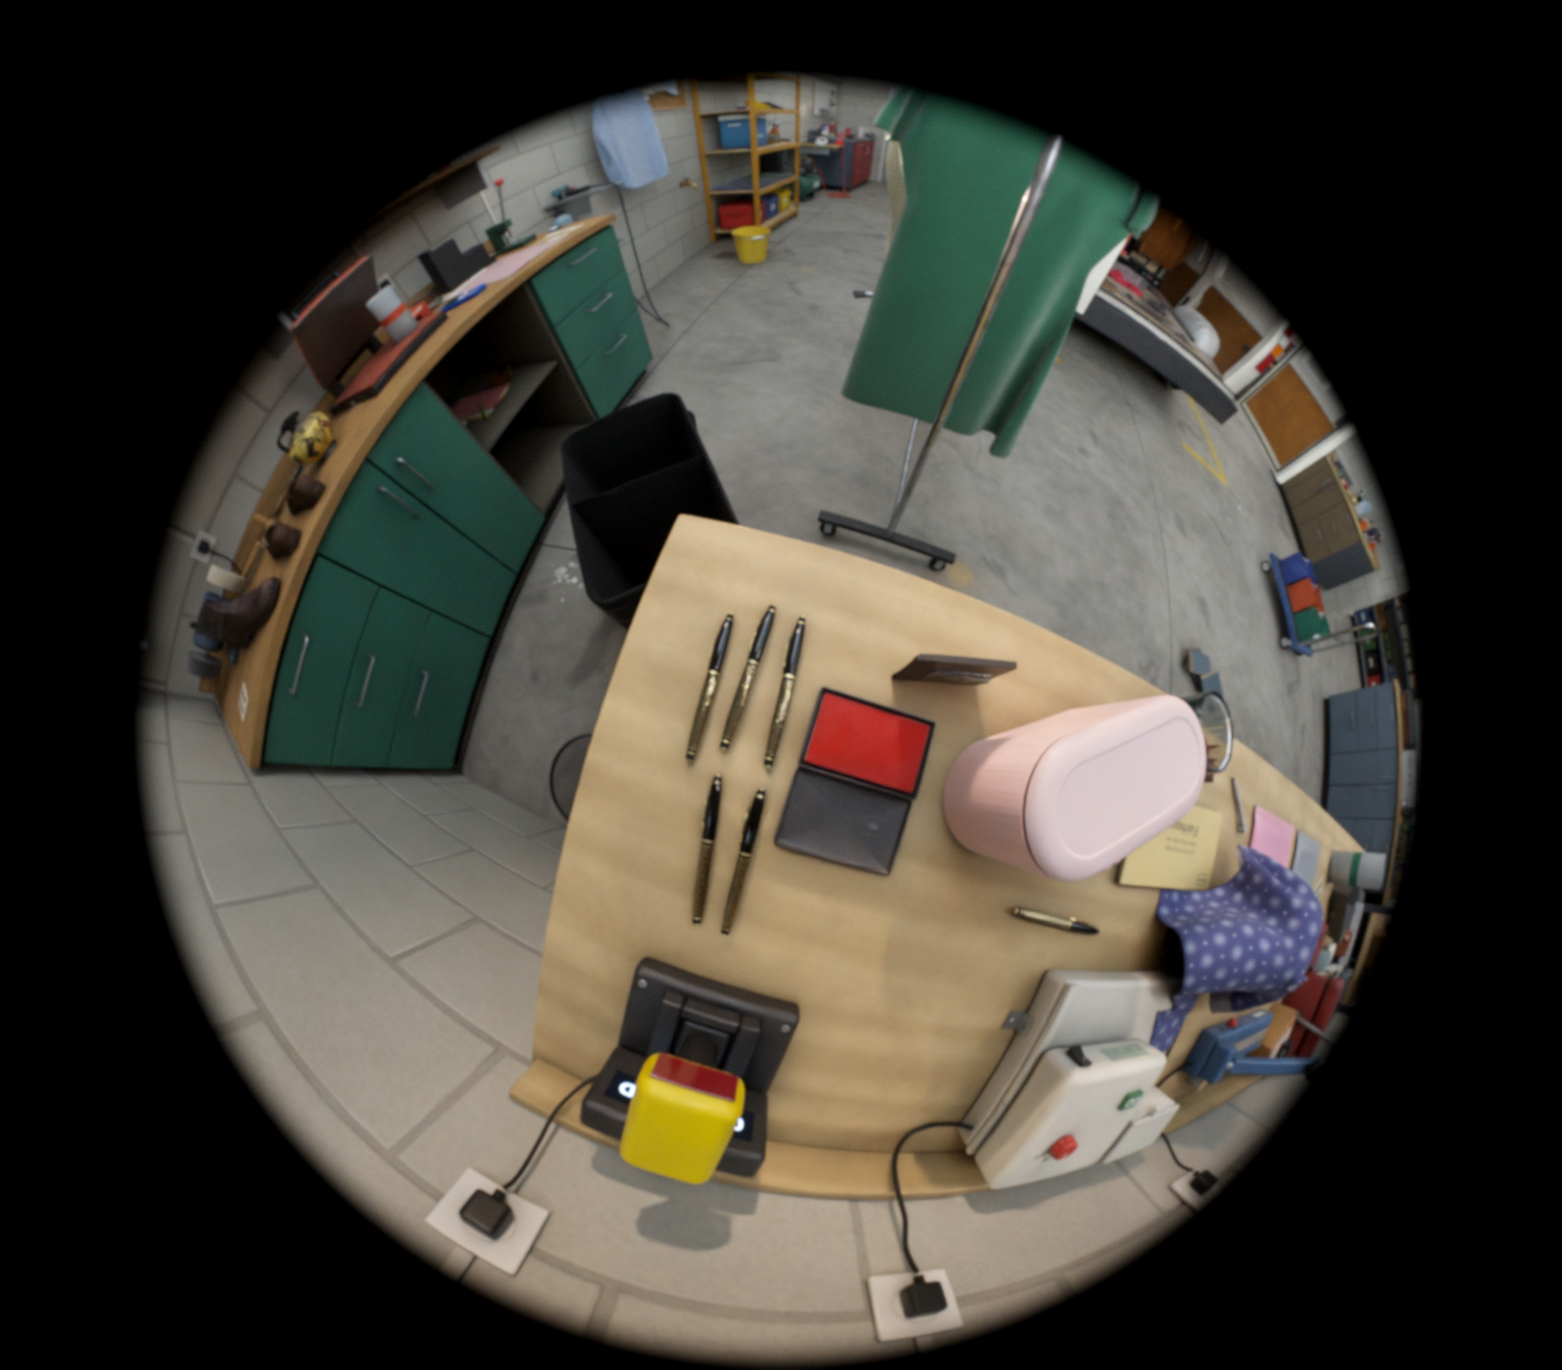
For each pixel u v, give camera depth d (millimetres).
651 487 762
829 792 336
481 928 511
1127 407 1469
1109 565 1314
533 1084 261
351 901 354
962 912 324
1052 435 1404
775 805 338
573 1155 203
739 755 344
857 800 335
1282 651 1264
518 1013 375
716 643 345
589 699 1268
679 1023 286
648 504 813
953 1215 182
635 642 357
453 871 629
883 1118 293
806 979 319
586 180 565
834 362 1452
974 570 1307
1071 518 1341
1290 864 301
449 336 476
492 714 1268
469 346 783
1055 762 208
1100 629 1279
